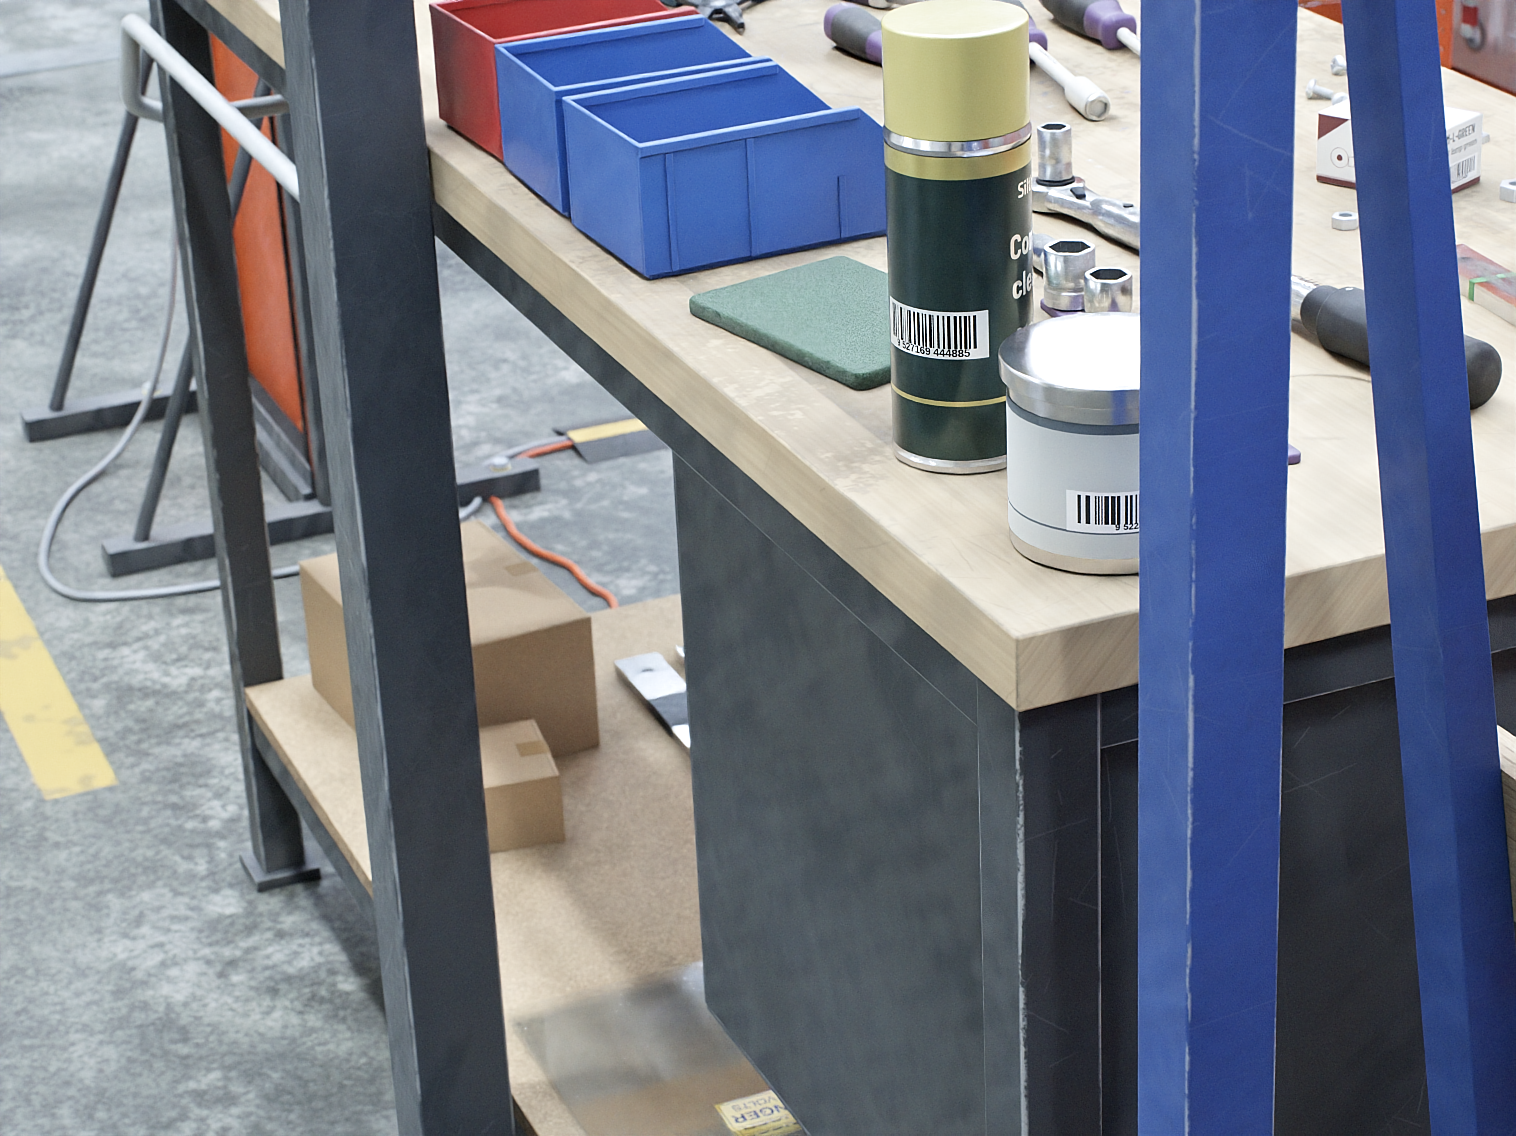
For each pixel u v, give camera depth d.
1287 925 1.539
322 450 3.712
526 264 1.862
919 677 1.580
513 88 1.896
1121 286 1.623
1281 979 1.550
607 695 2.891
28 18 5.909
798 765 1.760
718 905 1.934
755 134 1.747
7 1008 2.847
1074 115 1.995
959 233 1.451
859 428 1.555
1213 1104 1.288
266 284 3.888
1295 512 1.444
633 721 2.844
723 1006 1.964
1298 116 1.973
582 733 2.793
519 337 4.302
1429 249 1.182
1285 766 1.504
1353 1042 1.583
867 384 1.598
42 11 5.949
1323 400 1.561
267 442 3.898
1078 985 1.449
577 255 1.801
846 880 1.727
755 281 1.722
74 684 3.422
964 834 1.567
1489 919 1.312
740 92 1.851
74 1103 2.707
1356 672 1.451
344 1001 2.832
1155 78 1.141
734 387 1.610
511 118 1.911
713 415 1.625
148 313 4.452
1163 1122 1.305
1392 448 1.238
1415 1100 1.613
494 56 1.926
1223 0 1.109
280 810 2.998
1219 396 1.167
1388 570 1.271
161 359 3.944
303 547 3.716
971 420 1.487
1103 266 1.746
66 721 3.345
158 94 5.422
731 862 1.896
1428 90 1.157
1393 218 1.184
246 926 2.955
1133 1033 1.527
